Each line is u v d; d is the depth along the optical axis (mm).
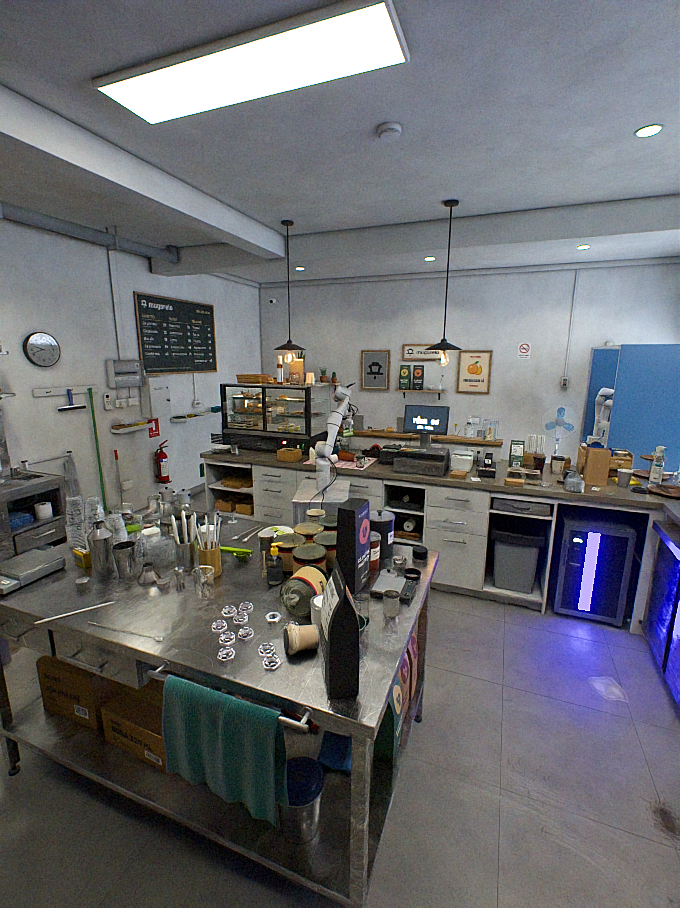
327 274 5600
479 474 3039
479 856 1505
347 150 2222
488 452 3479
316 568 1490
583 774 1803
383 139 2032
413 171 2469
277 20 1363
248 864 1477
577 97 1757
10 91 1725
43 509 3055
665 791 1735
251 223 3332
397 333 5741
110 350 4094
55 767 1819
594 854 1513
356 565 1530
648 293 4659
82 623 1382
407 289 5580
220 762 1110
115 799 1690
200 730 1143
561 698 2204
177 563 1720
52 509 3222
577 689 2265
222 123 1971
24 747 1913
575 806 1674
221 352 5665
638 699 2201
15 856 1496
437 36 1427
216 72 1572
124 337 4229
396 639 1313
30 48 1495
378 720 1030
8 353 3048
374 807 1436
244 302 6052
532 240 3131
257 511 3626
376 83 1675
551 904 1374
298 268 5210
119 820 1614
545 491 2731
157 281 4558
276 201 2962
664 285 4594
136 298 4296
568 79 1644
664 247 4129
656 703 2176
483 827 1598
